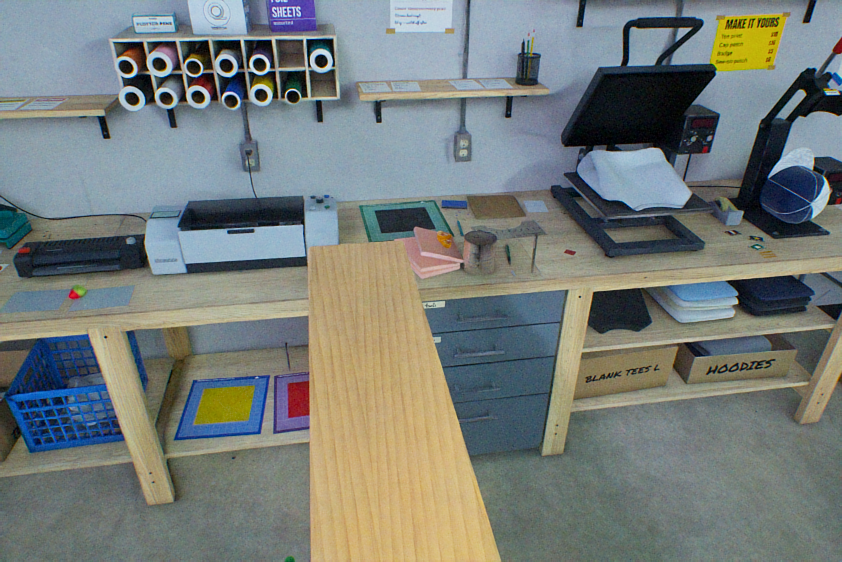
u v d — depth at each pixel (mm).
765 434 2451
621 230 2161
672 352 2303
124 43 1832
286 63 1899
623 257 1986
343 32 2051
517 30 2142
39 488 2187
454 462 311
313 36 1808
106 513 2097
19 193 2151
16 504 2127
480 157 2371
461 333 1961
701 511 2126
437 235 1982
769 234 2131
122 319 1680
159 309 1697
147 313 1683
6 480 2217
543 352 2063
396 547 268
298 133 2204
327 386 361
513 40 2158
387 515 283
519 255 1991
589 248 2039
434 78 2182
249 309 1731
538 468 2287
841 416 2545
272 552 1973
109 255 1847
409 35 2091
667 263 1953
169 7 1928
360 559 263
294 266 1898
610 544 2010
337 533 274
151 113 2085
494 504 2143
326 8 2004
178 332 2475
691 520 2094
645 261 1964
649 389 2381
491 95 2042
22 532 2030
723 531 2057
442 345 1974
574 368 2124
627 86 1907
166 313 1693
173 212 1864
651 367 2322
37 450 2070
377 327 414
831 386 2409
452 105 2244
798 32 2320
